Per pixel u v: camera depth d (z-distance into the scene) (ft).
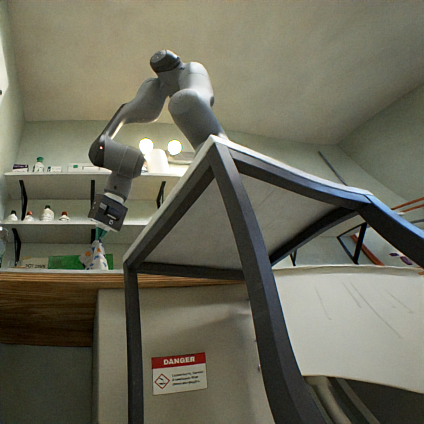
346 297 2.331
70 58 5.493
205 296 2.415
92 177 4.999
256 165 1.129
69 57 5.471
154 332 2.258
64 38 5.068
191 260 2.084
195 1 4.211
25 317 3.458
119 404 1.935
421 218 5.222
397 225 1.218
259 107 6.087
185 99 2.054
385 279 2.428
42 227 4.571
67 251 4.921
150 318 2.328
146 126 6.828
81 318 3.414
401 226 1.209
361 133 6.247
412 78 5.463
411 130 5.562
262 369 0.671
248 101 5.994
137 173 2.887
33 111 6.732
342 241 4.897
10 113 5.496
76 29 4.884
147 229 1.749
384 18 4.583
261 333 0.713
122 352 2.175
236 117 6.486
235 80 5.555
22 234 4.763
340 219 1.440
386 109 5.902
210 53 5.078
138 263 1.951
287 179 1.169
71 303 2.903
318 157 6.467
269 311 0.706
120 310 2.376
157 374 2.056
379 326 2.199
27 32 4.913
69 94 6.317
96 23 4.756
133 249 1.945
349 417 3.289
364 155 6.166
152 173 4.934
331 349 2.094
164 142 6.488
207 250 1.949
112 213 3.068
